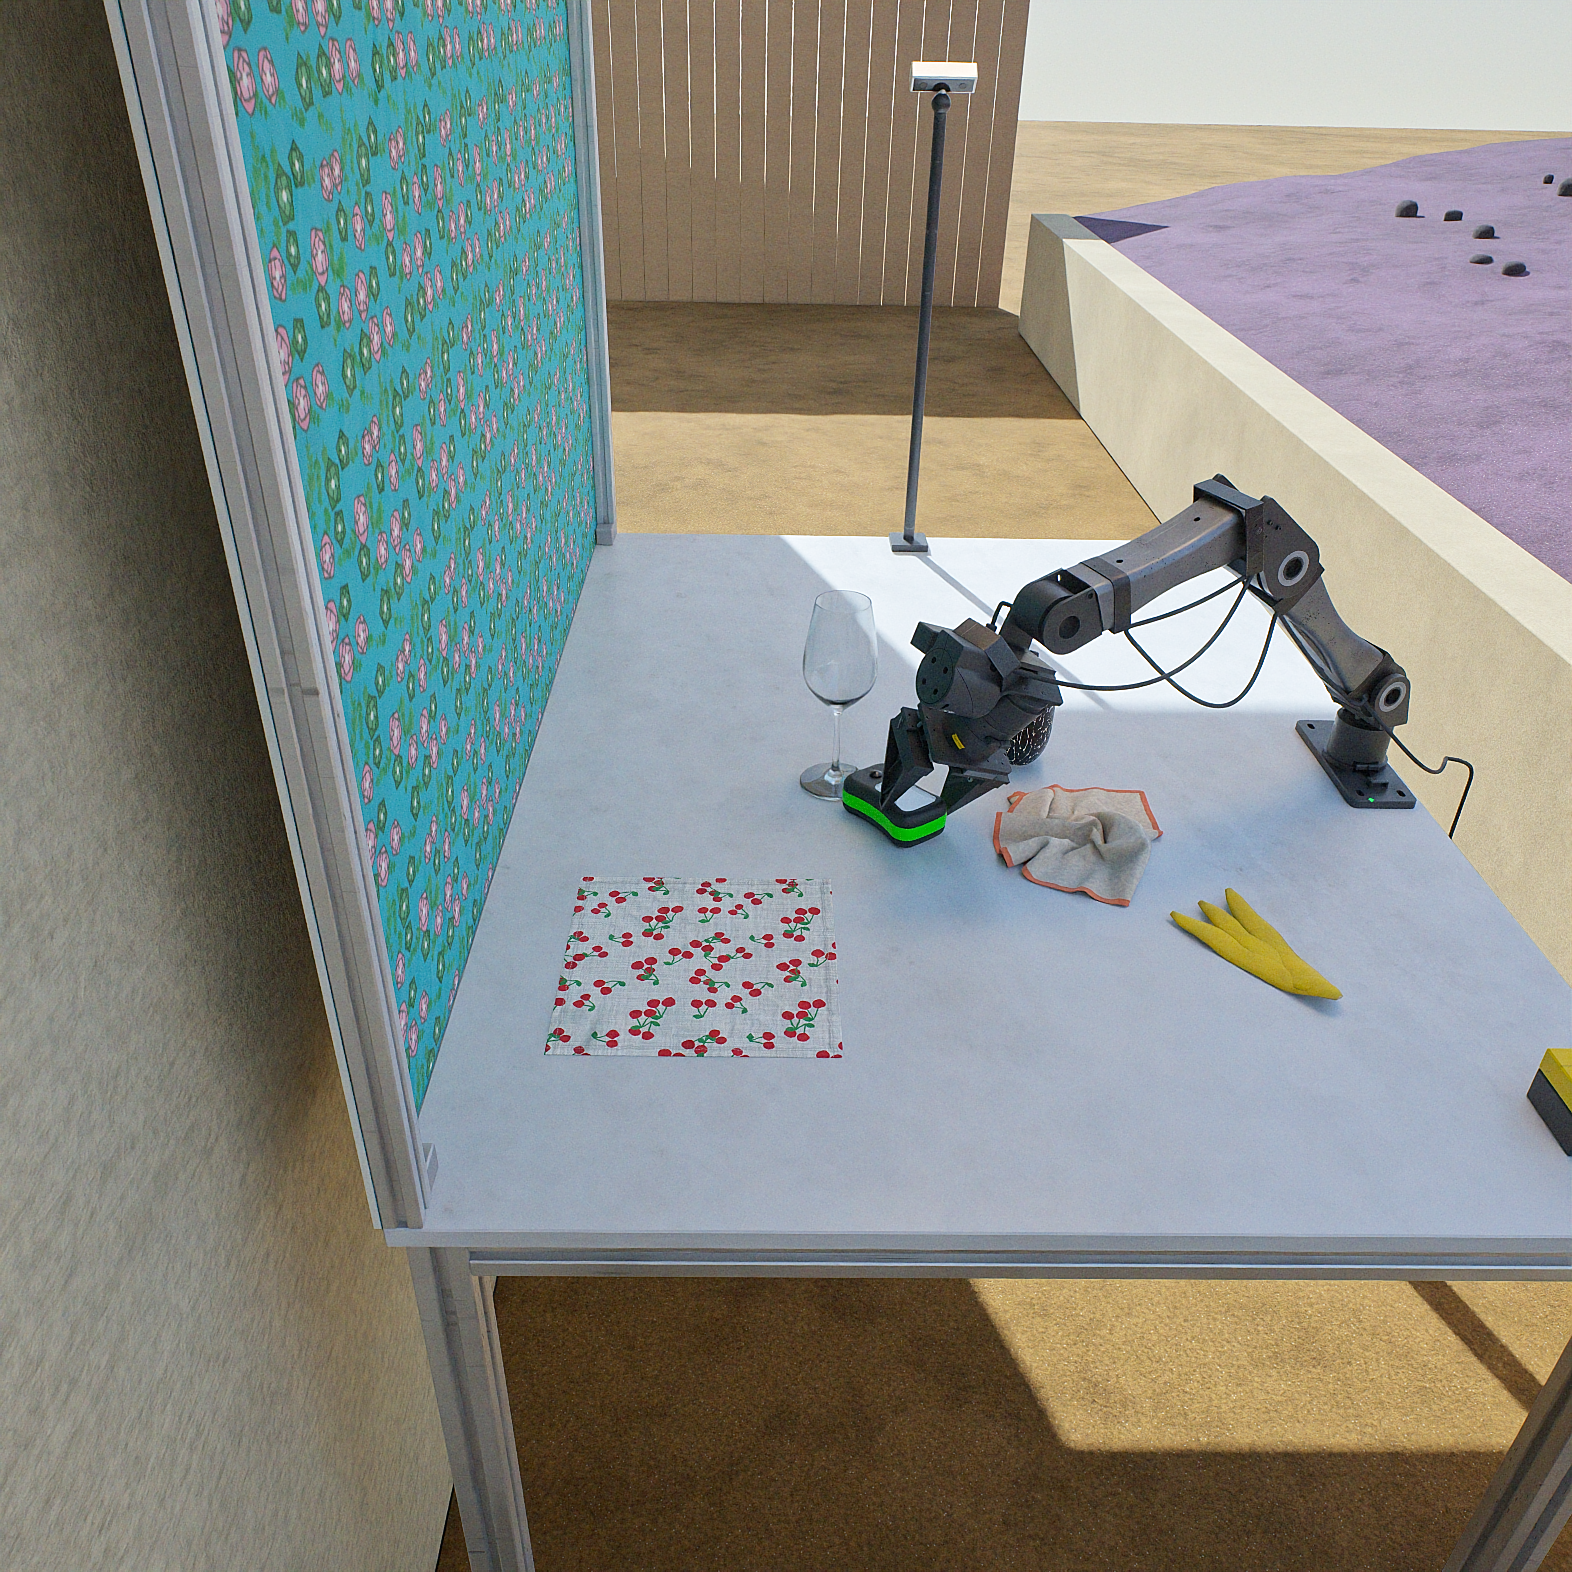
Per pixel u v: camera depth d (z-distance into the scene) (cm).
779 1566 155.7
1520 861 244.3
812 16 708.5
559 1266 97.3
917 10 707.5
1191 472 433.2
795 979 117.9
